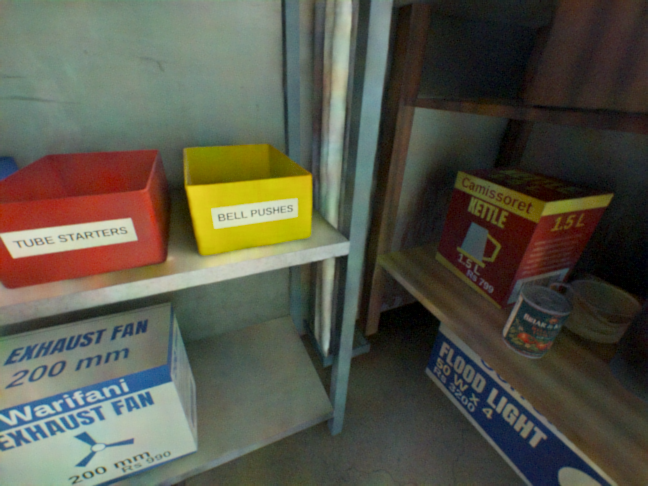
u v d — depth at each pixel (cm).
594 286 55.3
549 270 56.9
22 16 38.7
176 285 32.6
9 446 37.0
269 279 74.7
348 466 59.1
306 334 89.9
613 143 62.5
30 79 41.7
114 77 45.1
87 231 29.0
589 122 31.7
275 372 66.6
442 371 72.9
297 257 37.4
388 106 61.0
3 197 30.8
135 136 49.6
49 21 39.8
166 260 34.5
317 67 52.0
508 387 56.8
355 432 65.0
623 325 48.2
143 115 48.7
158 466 49.8
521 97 73.4
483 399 62.9
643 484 32.7
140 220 30.5
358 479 57.2
